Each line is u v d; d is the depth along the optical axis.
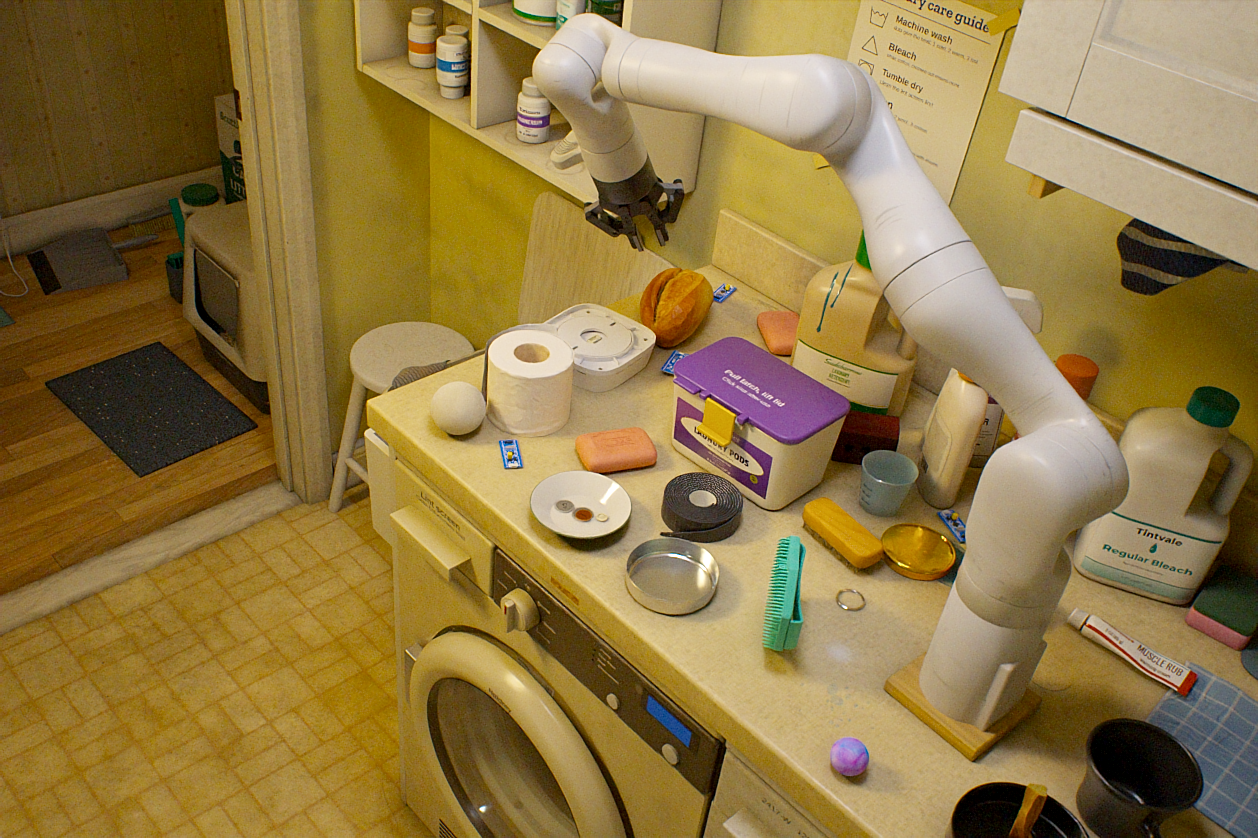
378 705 2.266
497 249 2.361
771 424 1.362
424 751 1.782
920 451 1.552
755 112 1.133
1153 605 1.359
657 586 1.312
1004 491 1.023
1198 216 0.988
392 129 2.319
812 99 1.092
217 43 3.511
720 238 1.857
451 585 1.610
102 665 2.283
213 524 2.610
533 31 1.768
